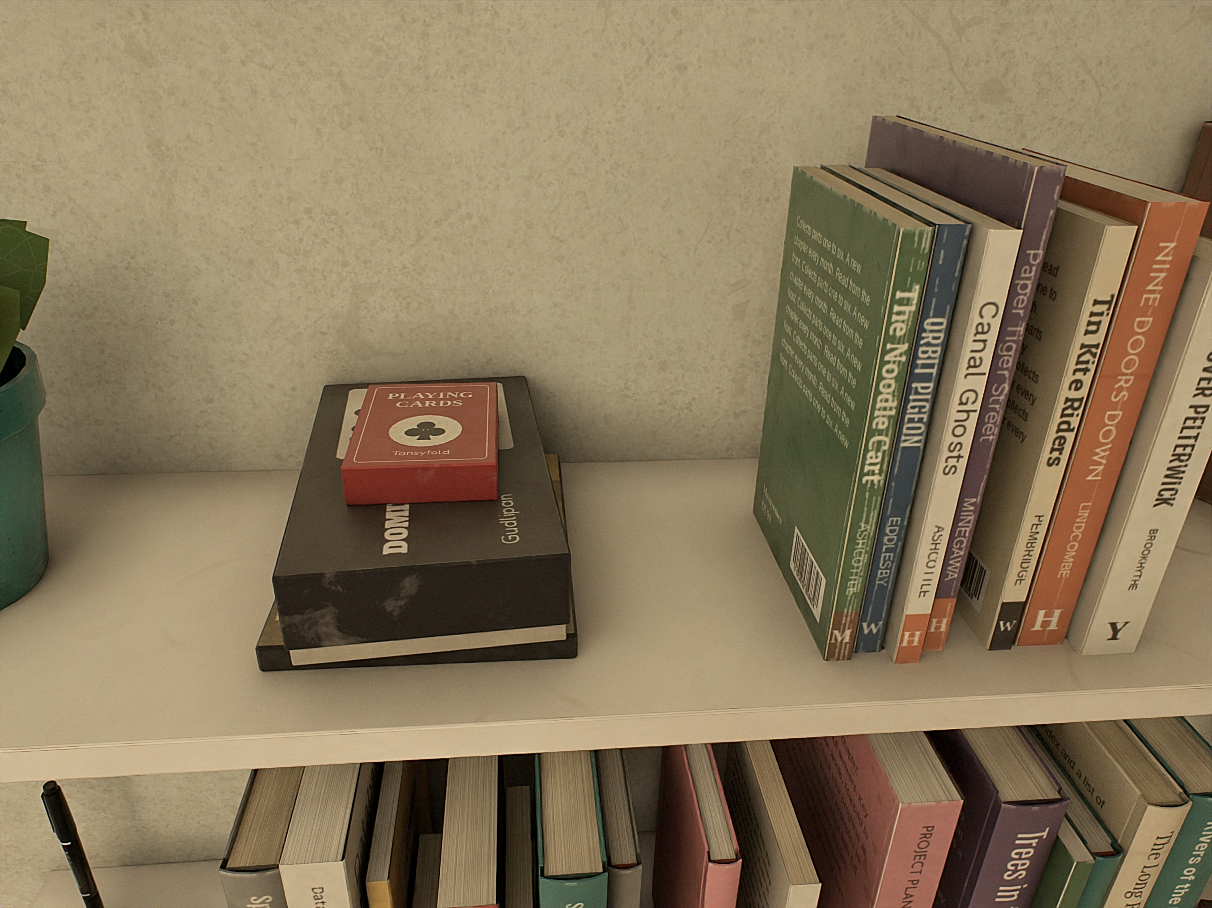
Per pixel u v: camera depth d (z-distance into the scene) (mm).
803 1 438
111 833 652
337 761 347
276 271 474
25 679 363
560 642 375
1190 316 323
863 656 387
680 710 355
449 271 483
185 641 386
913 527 360
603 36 437
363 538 356
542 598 357
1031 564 372
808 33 445
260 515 481
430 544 353
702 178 473
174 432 511
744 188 478
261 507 488
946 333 322
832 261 362
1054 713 374
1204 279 316
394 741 346
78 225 454
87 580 424
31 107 427
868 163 434
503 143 455
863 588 367
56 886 651
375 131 447
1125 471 359
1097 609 380
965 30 452
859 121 468
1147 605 381
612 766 505
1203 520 499
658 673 374
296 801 426
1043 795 450
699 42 442
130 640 386
